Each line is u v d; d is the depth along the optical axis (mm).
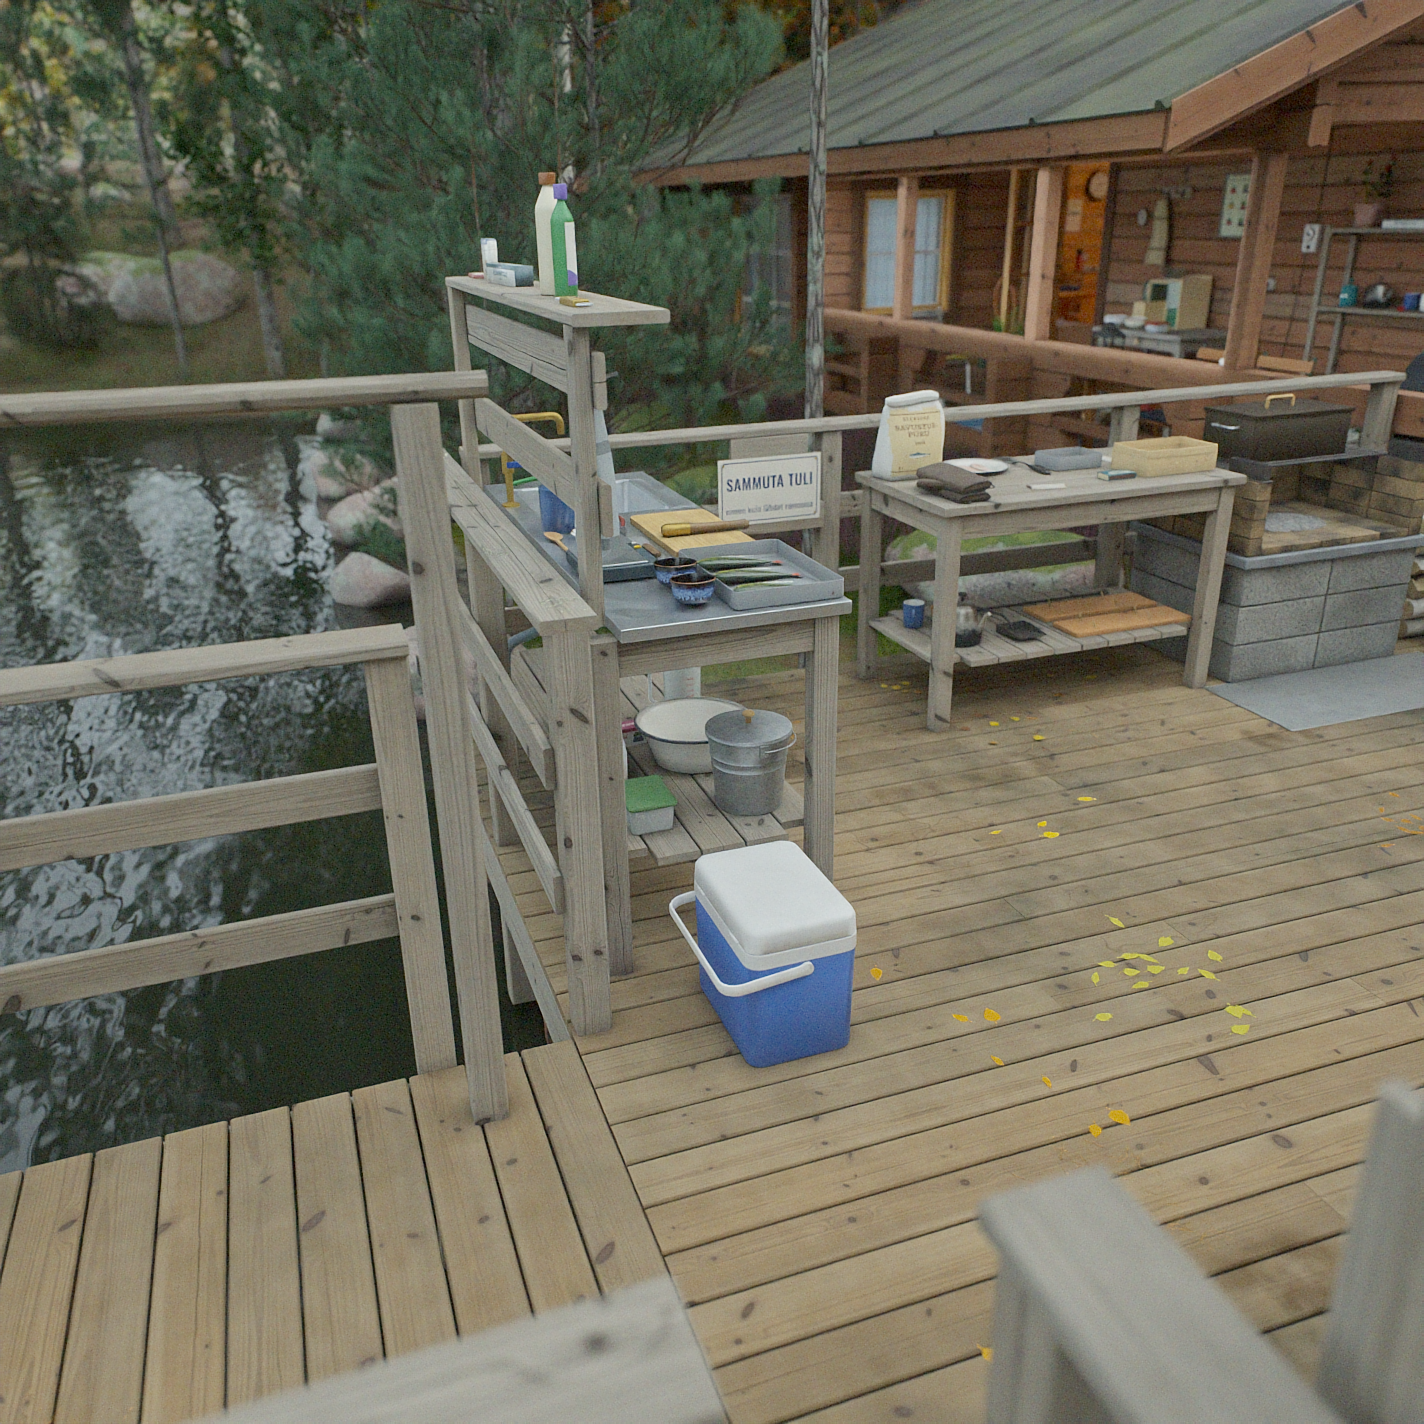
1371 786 3848
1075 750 4143
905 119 7392
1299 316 8336
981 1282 2128
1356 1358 881
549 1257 2181
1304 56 5116
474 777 2220
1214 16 6191
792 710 4516
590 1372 840
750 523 4500
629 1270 2151
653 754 3356
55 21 15413
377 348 6125
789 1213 2264
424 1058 2638
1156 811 3717
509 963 3746
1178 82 5265
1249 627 4612
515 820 3025
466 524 3125
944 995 2874
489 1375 840
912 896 3285
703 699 3519
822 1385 1939
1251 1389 822
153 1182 2376
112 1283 2157
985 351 8272
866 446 8848
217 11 14002
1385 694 4536
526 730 2673
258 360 17024
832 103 9654
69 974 2394
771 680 4807
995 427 7880
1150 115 5101
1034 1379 975
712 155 9714
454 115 5048
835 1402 1917
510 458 3703
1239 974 2934
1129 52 6317
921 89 8259
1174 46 5888
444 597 2082
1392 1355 795
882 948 3060
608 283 5461
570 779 2516
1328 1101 2523
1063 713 4438
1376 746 4122
